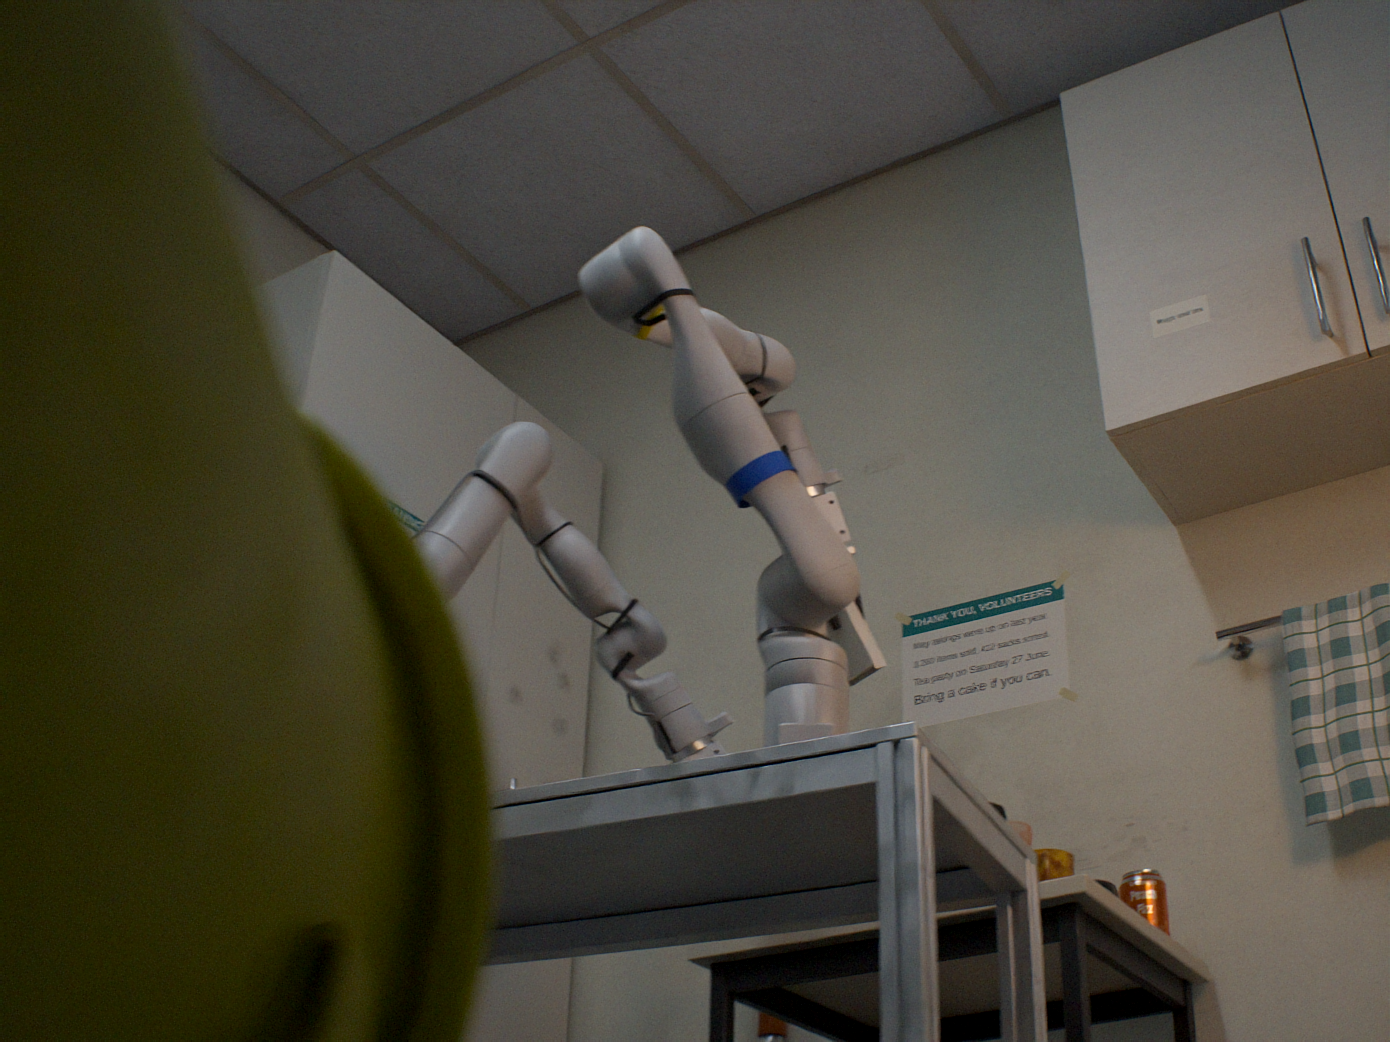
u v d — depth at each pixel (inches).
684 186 133.78
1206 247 95.53
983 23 117.60
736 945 82.90
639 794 63.34
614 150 130.24
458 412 118.08
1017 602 106.52
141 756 8.53
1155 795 95.07
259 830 10.61
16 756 7.25
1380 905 84.58
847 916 72.82
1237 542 99.51
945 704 106.06
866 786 59.40
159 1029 9.87
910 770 58.59
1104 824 96.06
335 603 12.54
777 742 68.61
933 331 121.16
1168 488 98.75
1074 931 74.13
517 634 117.15
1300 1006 84.54
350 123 127.73
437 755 16.02
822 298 129.12
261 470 10.11
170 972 9.73
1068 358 113.14
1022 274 118.88
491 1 116.77
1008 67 121.31
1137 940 80.36
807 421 124.07
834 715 69.48
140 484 7.93
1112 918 77.16
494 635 114.82
